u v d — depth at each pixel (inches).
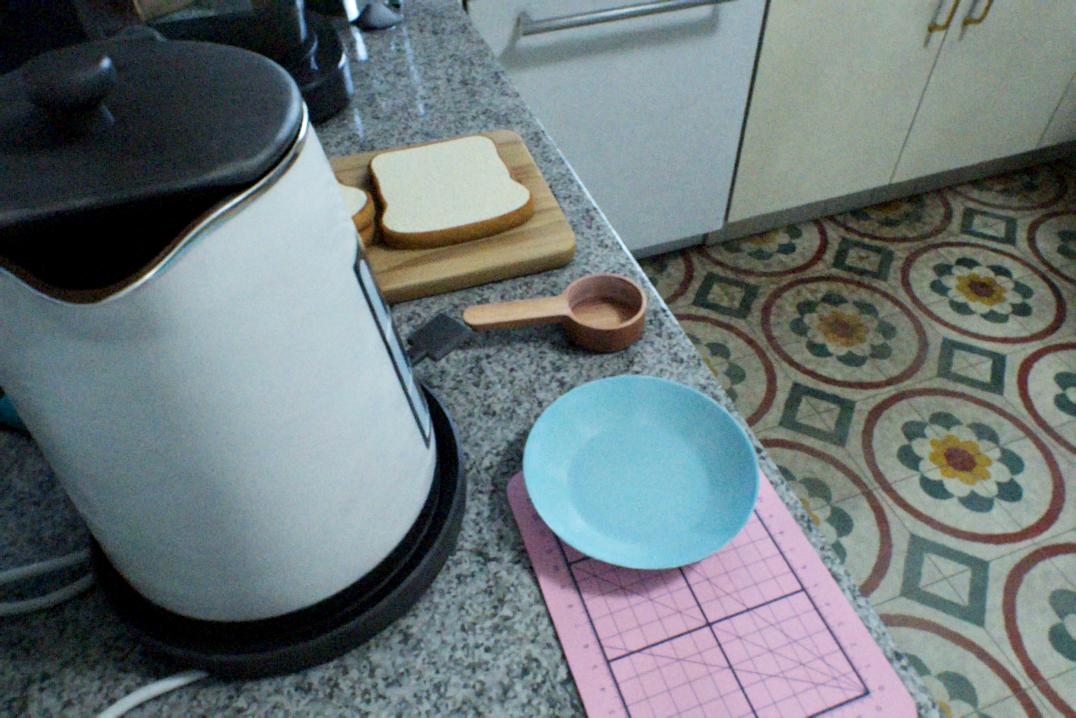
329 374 10.28
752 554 14.19
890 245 76.67
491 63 28.61
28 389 8.97
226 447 9.61
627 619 13.36
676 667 12.77
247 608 11.93
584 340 17.79
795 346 67.04
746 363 65.72
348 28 31.01
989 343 66.92
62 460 9.97
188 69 9.41
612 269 20.14
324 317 9.90
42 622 13.61
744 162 67.03
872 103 67.27
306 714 12.44
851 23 60.40
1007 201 81.57
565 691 12.62
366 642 13.25
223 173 8.18
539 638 13.25
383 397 11.65
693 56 57.53
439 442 15.45
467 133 25.10
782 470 57.94
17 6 20.09
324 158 10.06
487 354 18.05
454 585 13.97
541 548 14.35
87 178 7.96
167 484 9.79
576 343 18.05
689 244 76.77
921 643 48.55
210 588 11.47
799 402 62.58
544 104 56.08
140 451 9.36
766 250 76.44
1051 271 73.50
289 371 9.68
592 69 55.39
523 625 13.42
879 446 59.35
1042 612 49.84
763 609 13.45
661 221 68.61
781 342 67.41
